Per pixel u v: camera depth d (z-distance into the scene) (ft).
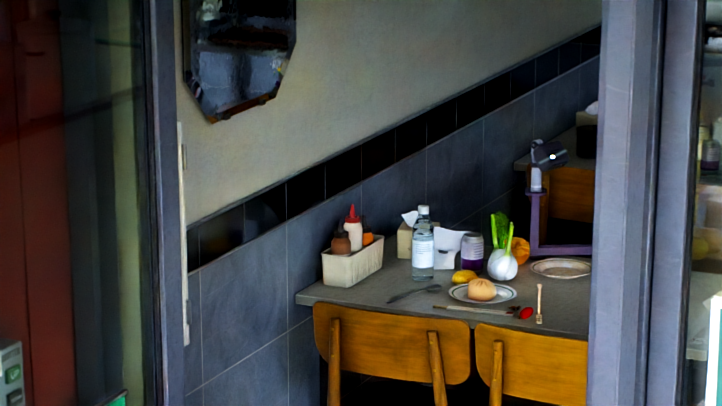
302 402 19.977
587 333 18.371
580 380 17.700
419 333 18.204
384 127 20.882
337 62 19.654
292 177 19.044
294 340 19.611
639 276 11.464
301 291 19.519
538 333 18.537
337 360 18.574
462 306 19.100
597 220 11.639
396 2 20.707
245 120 18.113
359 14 19.949
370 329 18.366
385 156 20.944
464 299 19.153
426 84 21.716
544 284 19.758
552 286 19.698
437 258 20.095
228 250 18.116
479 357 18.150
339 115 19.865
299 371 19.813
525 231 25.138
